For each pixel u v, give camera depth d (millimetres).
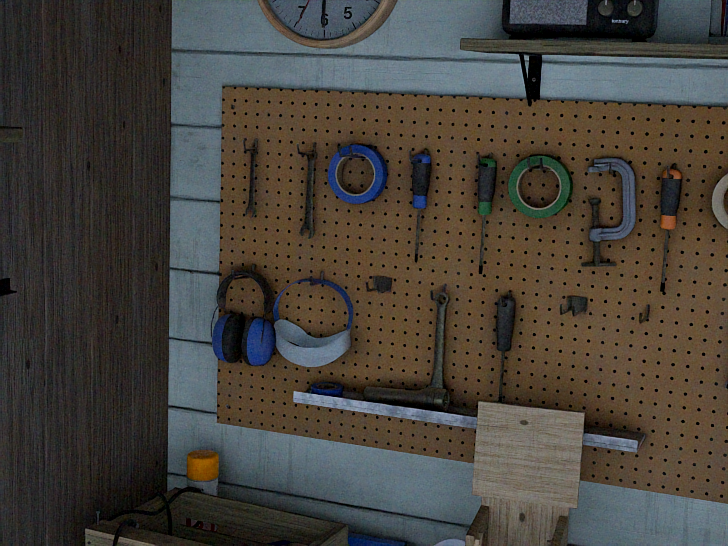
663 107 2050
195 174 2440
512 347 2212
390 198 2261
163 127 2414
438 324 2239
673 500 2166
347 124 2272
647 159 2073
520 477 2002
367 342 2321
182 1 2395
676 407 2115
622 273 2117
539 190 2151
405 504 2368
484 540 2010
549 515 2010
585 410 2177
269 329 2348
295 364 2387
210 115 2408
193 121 2424
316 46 2249
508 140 2160
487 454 2016
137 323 2392
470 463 2304
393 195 2257
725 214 2000
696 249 2063
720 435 2093
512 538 2034
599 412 2168
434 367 2251
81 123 2149
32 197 2037
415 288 2267
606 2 1954
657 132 2060
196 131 2425
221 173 2388
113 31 2217
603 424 2168
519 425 2000
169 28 2400
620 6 1965
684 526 2166
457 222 2218
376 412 2227
